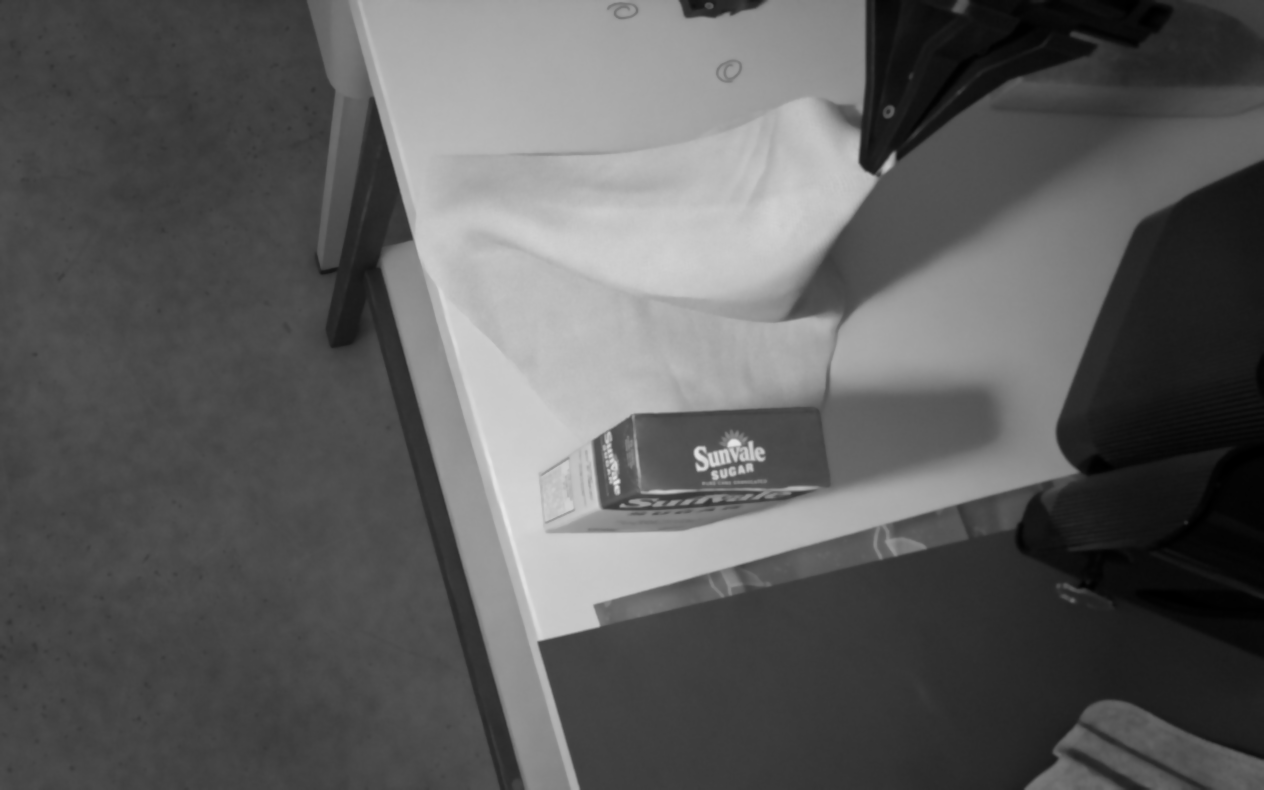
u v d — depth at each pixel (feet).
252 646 5.015
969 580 2.177
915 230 2.362
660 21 2.481
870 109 1.614
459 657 5.008
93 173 5.580
